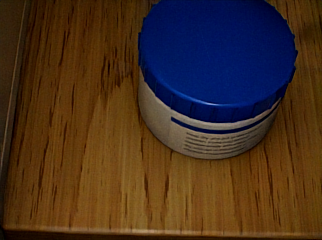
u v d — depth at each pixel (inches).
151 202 13.00
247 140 13.06
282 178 13.40
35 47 14.73
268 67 12.19
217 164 13.49
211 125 12.31
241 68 12.13
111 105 14.06
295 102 14.35
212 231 12.76
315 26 15.46
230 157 13.59
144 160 13.45
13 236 12.87
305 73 14.75
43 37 14.88
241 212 12.98
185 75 12.00
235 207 13.03
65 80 14.32
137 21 15.24
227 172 13.41
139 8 15.44
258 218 12.94
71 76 14.38
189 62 12.14
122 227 12.70
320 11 15.71
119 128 13.79
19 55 14.39
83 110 13.97
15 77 14.01
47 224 12.65
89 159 13.40
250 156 13.62
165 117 12.71
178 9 12.77
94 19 15.21
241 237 12.81
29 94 14.10
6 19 12.60
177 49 12.27
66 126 13.75
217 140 12.73
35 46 14.74
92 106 14.03
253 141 13.27
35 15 15.19
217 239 12.87
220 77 12.01
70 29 15.03
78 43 14.84
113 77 14.42
